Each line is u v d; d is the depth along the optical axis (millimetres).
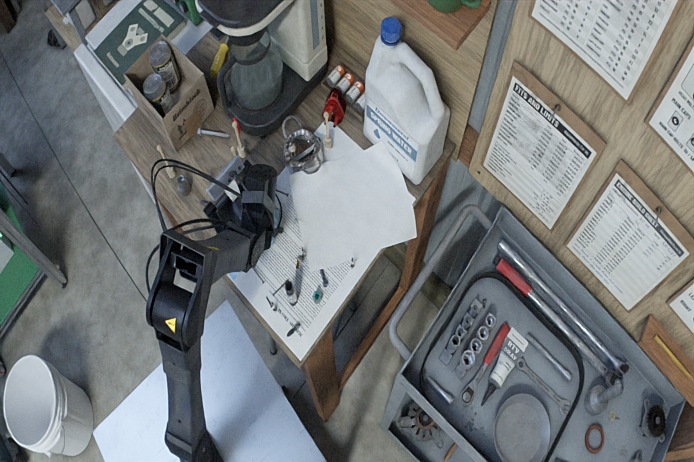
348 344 1971
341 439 1840
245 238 900
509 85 937
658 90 662
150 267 2095
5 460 1576
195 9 1415
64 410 1599
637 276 941
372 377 1923
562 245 1120
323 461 956
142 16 1458
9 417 1521
